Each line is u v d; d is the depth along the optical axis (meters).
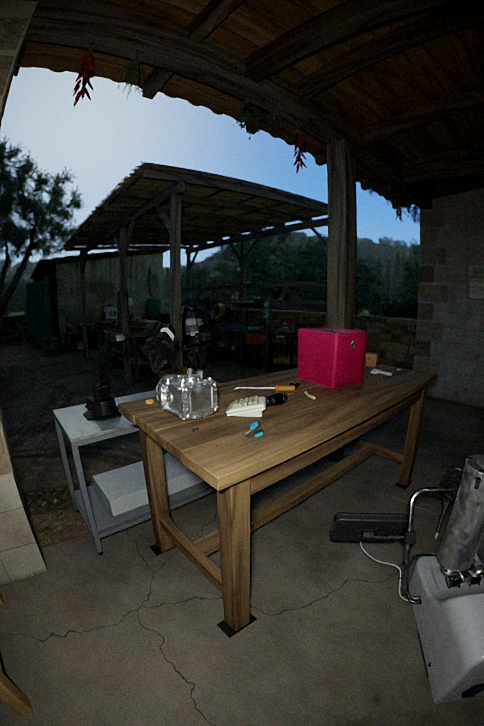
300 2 0.986
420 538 1.482
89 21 0.804
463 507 0.908
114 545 1.451
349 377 1.618
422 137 2.336
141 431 1.319
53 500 1.764
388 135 2.193
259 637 0.982
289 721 0.630
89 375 5.209
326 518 1.732
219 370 5.679
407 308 16.142
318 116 1.894
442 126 2.098
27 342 10.260
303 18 1.112
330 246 2.431
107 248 6.671
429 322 3.955
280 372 1.918
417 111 1.898
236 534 0.896
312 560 1.405
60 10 0.689
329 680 0.777
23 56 0.974
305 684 0.770
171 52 1.139
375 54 1.264
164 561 1.379
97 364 6.167
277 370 5.709
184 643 0.939
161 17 1.024
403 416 3.364
